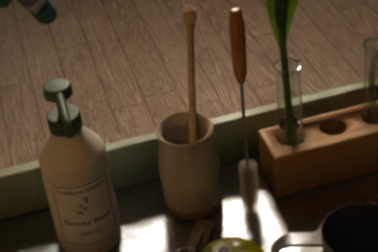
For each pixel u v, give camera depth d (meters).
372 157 1.056
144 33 2.976
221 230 1.018
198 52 2.840
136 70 2.791
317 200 1.043
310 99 1.099
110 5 3.165
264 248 0.987
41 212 1.078
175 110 2.590
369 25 2.865
